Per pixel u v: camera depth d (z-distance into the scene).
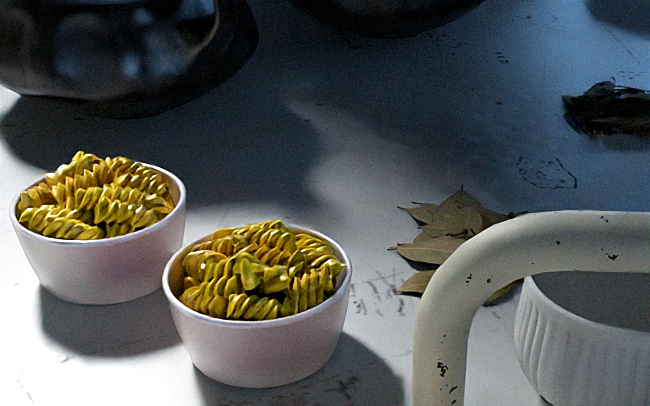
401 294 0.643
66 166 0.628
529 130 0.841
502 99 0.890
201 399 0.555
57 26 0.736
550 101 0.889
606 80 0.931
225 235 0.585
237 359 0.543
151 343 0.594
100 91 0.750
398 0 0.904
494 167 0.786
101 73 0.746
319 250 0.577
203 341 0.541
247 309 0.534
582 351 0.507
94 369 0.573
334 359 0.587
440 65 0.948
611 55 0.981
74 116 0.836
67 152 0.784
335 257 0.573
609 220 0.434
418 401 0.487
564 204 0.742
